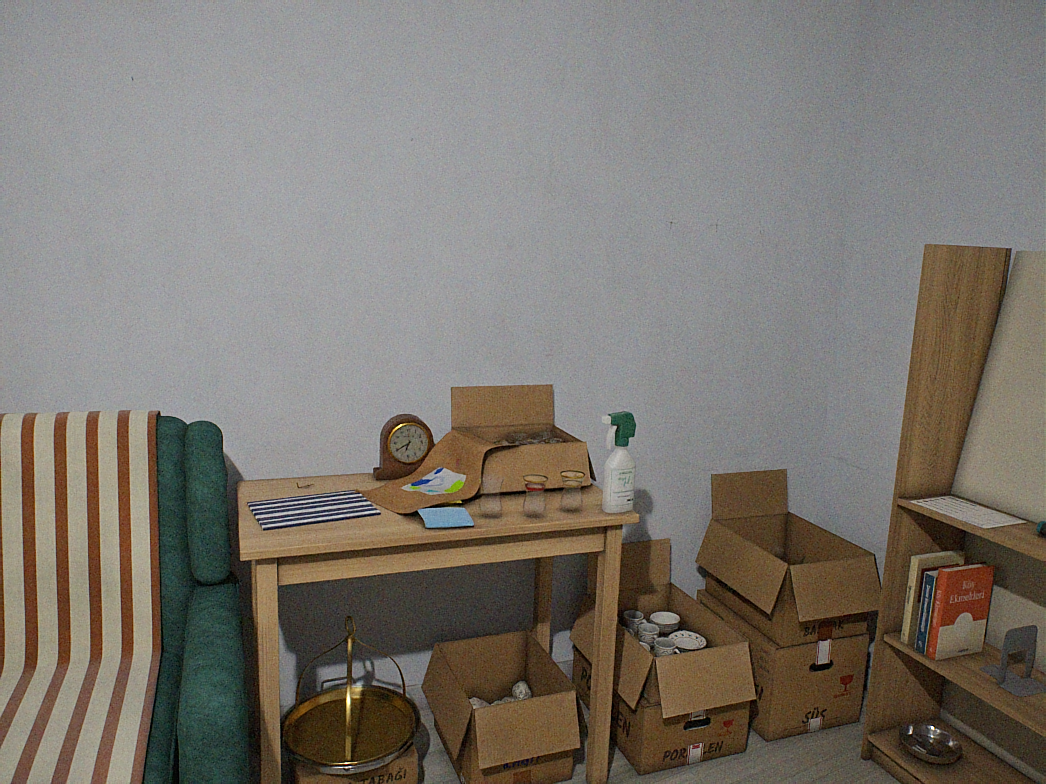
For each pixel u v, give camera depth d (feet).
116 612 5.579
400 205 6.773
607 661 6.401
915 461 6.683
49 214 5.884
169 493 5.758
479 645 7.409
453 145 6.841
